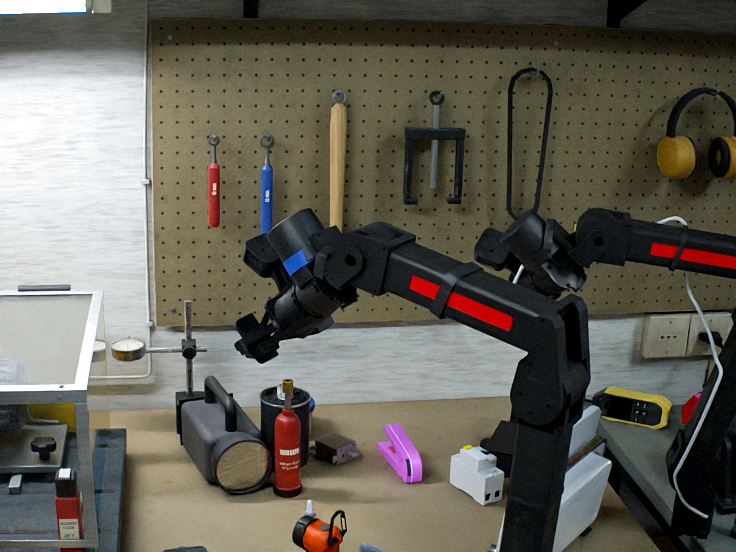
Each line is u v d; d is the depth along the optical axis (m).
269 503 1.611
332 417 1.907
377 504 1.619
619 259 1.431
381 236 1.208
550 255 1.447
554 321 1.080
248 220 1.824
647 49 1.845
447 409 1.952
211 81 1.745
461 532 1.547
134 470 1.690
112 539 1.404
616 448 1.922
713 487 1.731
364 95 1.792
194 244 1.821
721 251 1.405
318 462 1.743
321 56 1.762
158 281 1.830
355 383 1.973
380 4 1.777
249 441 1.610
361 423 1.887
